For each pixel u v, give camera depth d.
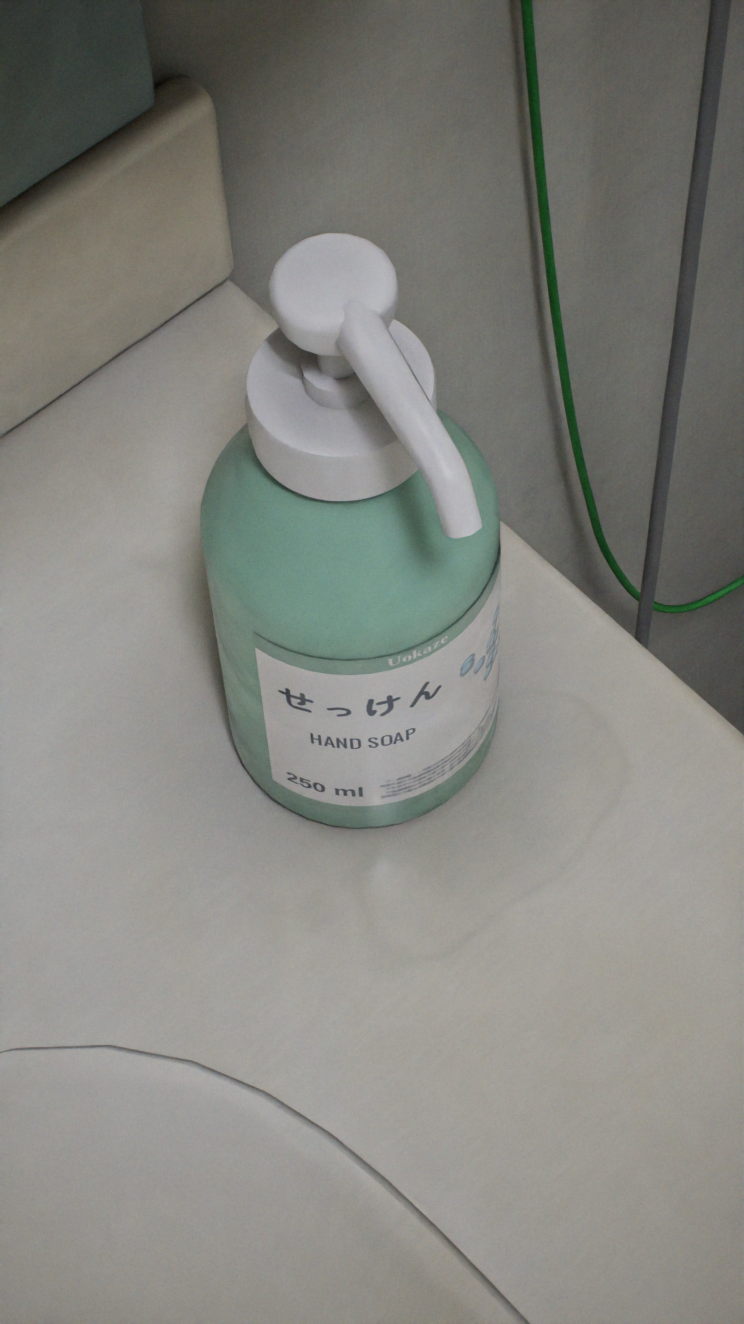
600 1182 0.618
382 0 0.754
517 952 0.650
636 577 1.163
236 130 0.746
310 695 0.611
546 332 0.955
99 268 0.712
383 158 0.807
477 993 0.644
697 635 1.261
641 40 0.867
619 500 1.096
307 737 0.628
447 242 0.866
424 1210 0.616
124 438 0.735
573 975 0.646
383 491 0.567
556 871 0.661
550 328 0.955
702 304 1.029
